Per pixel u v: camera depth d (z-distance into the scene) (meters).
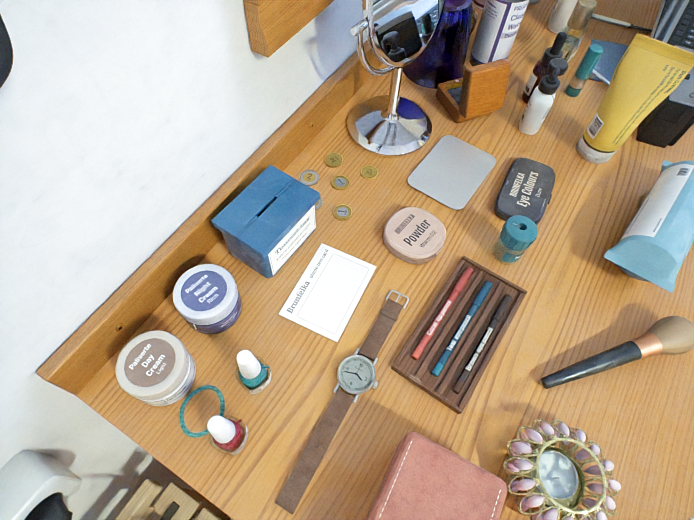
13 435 0.401
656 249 0.456
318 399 0.429
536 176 0.562
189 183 0.447
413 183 0.564
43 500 0.419
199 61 0.381
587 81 0.680
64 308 0.381
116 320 0.422
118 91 0.326
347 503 0.384
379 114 0.608
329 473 0.396
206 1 0.357
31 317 0.355
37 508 0.415
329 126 0.619
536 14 0.769
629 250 0.473
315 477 0.394
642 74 0.496
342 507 0.383
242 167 0.505
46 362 0.387
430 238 0.506
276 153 0.535
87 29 0.285
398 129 0.597
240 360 0.379
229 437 0.372
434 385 0.432
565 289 0.496
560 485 0.386
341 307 0.477
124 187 0.375
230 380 0.436
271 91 0.495
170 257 0.449
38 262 0.337
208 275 0.443
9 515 0.388
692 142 0.618
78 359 0.402
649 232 0.465
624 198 0.564
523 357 0.454
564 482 0.387
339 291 0.487
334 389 0.428
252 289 0.488
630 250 0.472
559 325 0.473
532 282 0.499
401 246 0.500
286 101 0.532
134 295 0.428
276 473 0.395
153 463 0.695
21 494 0.397
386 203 0.552
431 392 0.424
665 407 0.432
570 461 0.393
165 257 0.444
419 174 0.572
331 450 0.406
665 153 0.606
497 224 0.539
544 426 0.389
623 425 0.422
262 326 0.466
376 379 0.440
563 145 0.610
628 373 0.448
